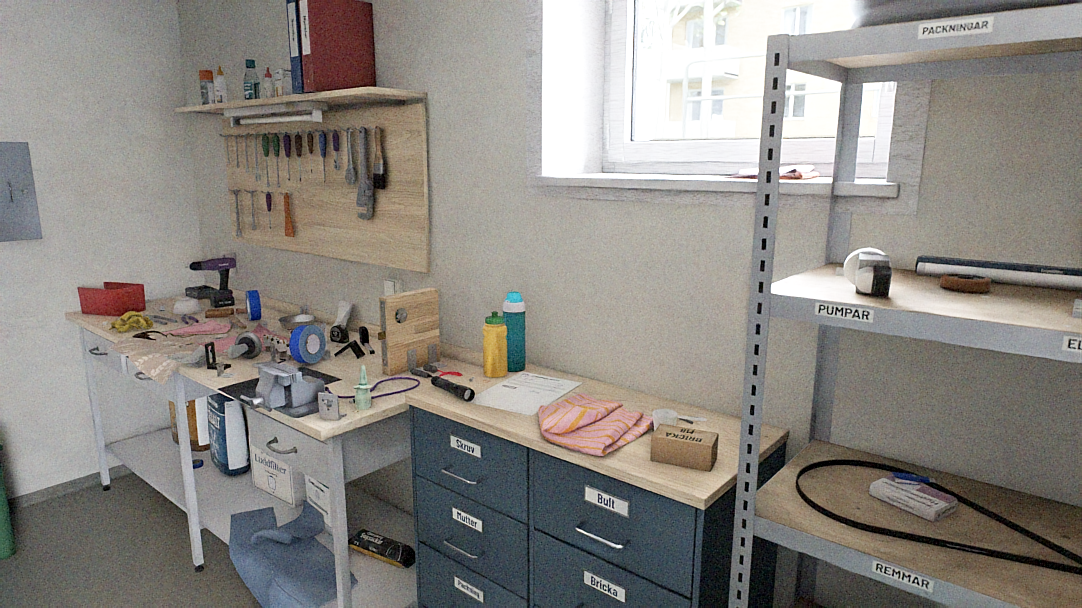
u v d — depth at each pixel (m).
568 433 1.602
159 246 3.461
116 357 2.899
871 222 1.457
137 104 3.297
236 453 2.975
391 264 2.522
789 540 1.228
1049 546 1.154
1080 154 1.214
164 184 3.440
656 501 1.398
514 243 2.143
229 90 3.160
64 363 3.208
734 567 1.308
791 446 1.654
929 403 1.439
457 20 2.150
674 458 1.448
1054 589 1.044
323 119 2.657
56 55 3.022
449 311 2.397
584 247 1.967
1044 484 1.328
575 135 2.114
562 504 1.573
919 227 1.399
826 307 1.117
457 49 2.170
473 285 2.295
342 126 2.584
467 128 2.197
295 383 1.887
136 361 2.415
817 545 1.195
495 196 2.164
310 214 2.825
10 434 3.082
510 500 1.687
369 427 1.930
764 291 1.182
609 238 1.905
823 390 1.579
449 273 2.365
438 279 2.408
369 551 2.353
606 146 2.180
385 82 2.425
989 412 1.370
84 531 2.956
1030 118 1.252
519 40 2.001
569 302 2.035
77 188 3.153
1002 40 0.913
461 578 1.866
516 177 2.094
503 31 2.035
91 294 3.059
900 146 1.395
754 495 1.256
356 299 2.757
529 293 2.135
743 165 1.927
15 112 2.938
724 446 1.547
